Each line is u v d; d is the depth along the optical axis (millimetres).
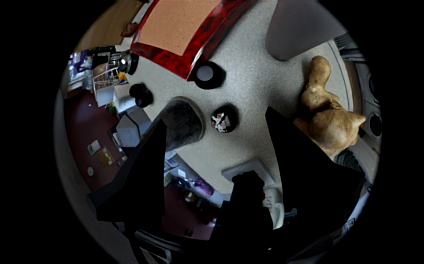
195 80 94
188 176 2209
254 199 115
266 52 79
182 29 68
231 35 79
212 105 138
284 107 105
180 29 68
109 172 1248
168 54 88
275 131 58
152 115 195
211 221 2513
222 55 98
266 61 85
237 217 80
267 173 155
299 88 84
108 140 1545
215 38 73
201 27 61
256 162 149
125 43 107
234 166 186
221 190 257
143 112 1033
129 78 166
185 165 1967
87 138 866
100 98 683
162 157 64
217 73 87
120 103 996
